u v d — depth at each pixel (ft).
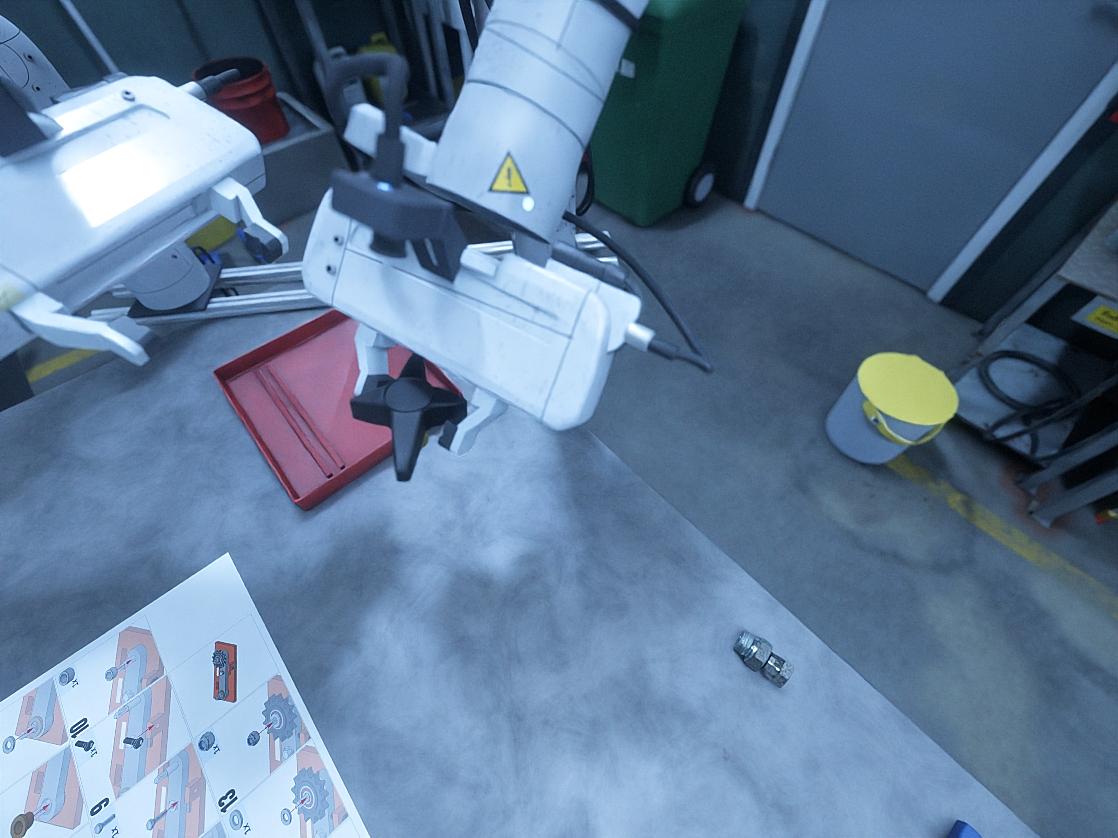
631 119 6.129
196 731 1.371
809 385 5.591
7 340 0.765
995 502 4.745
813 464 4.999
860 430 4.732
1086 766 3.572
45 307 0.757
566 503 1.756
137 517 1.742
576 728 1.365
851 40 5.532
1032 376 5.189
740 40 6.350
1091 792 3.489
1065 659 3.965
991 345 4.329
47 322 0.751
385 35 8.415
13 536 1.707
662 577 1.601
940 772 1.306
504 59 0.731
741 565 4.408
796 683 1.424
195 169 0.917
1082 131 4.601
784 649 1.476
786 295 6.468
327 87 0.712
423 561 1.639
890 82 5.481
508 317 0.836
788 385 5.594
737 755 1.327
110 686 1.438
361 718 1.384
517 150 0.750
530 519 1.721
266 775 1.312
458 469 1.840
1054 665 3.940
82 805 1.284
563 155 0.792
